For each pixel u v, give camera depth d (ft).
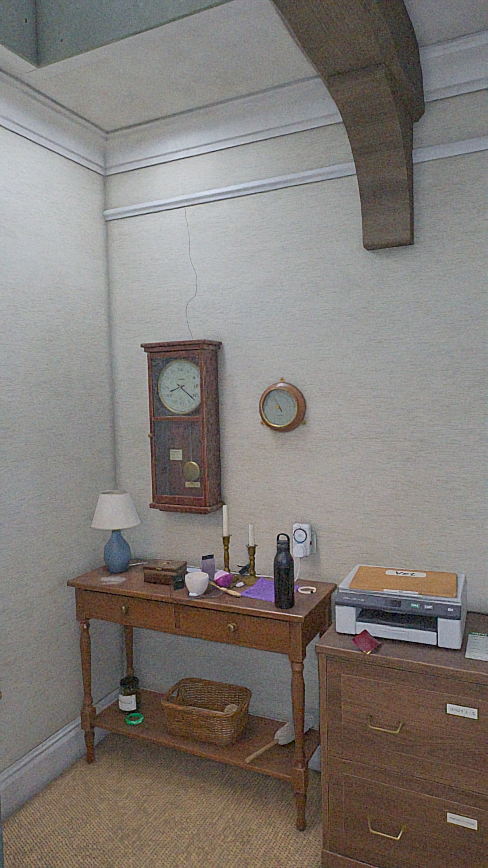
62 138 8.024
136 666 9.379
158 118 8.052
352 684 6.091
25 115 7.420
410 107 6.653
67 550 8.325
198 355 7.997
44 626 7.941
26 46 6.460
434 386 7.109
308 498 7.913
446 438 7.091
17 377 7.498
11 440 7.418
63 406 8.236
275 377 7.997
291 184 7.676
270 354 8.005
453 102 6.798
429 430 7.170
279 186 7.748
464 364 6.945
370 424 7.479
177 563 7.988
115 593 7.790
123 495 8.375
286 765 7.198
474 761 5.613
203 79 7.089
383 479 7.456
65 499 8.283
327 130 7.454
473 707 5.581
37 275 7.789
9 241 7.370
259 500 8.232
